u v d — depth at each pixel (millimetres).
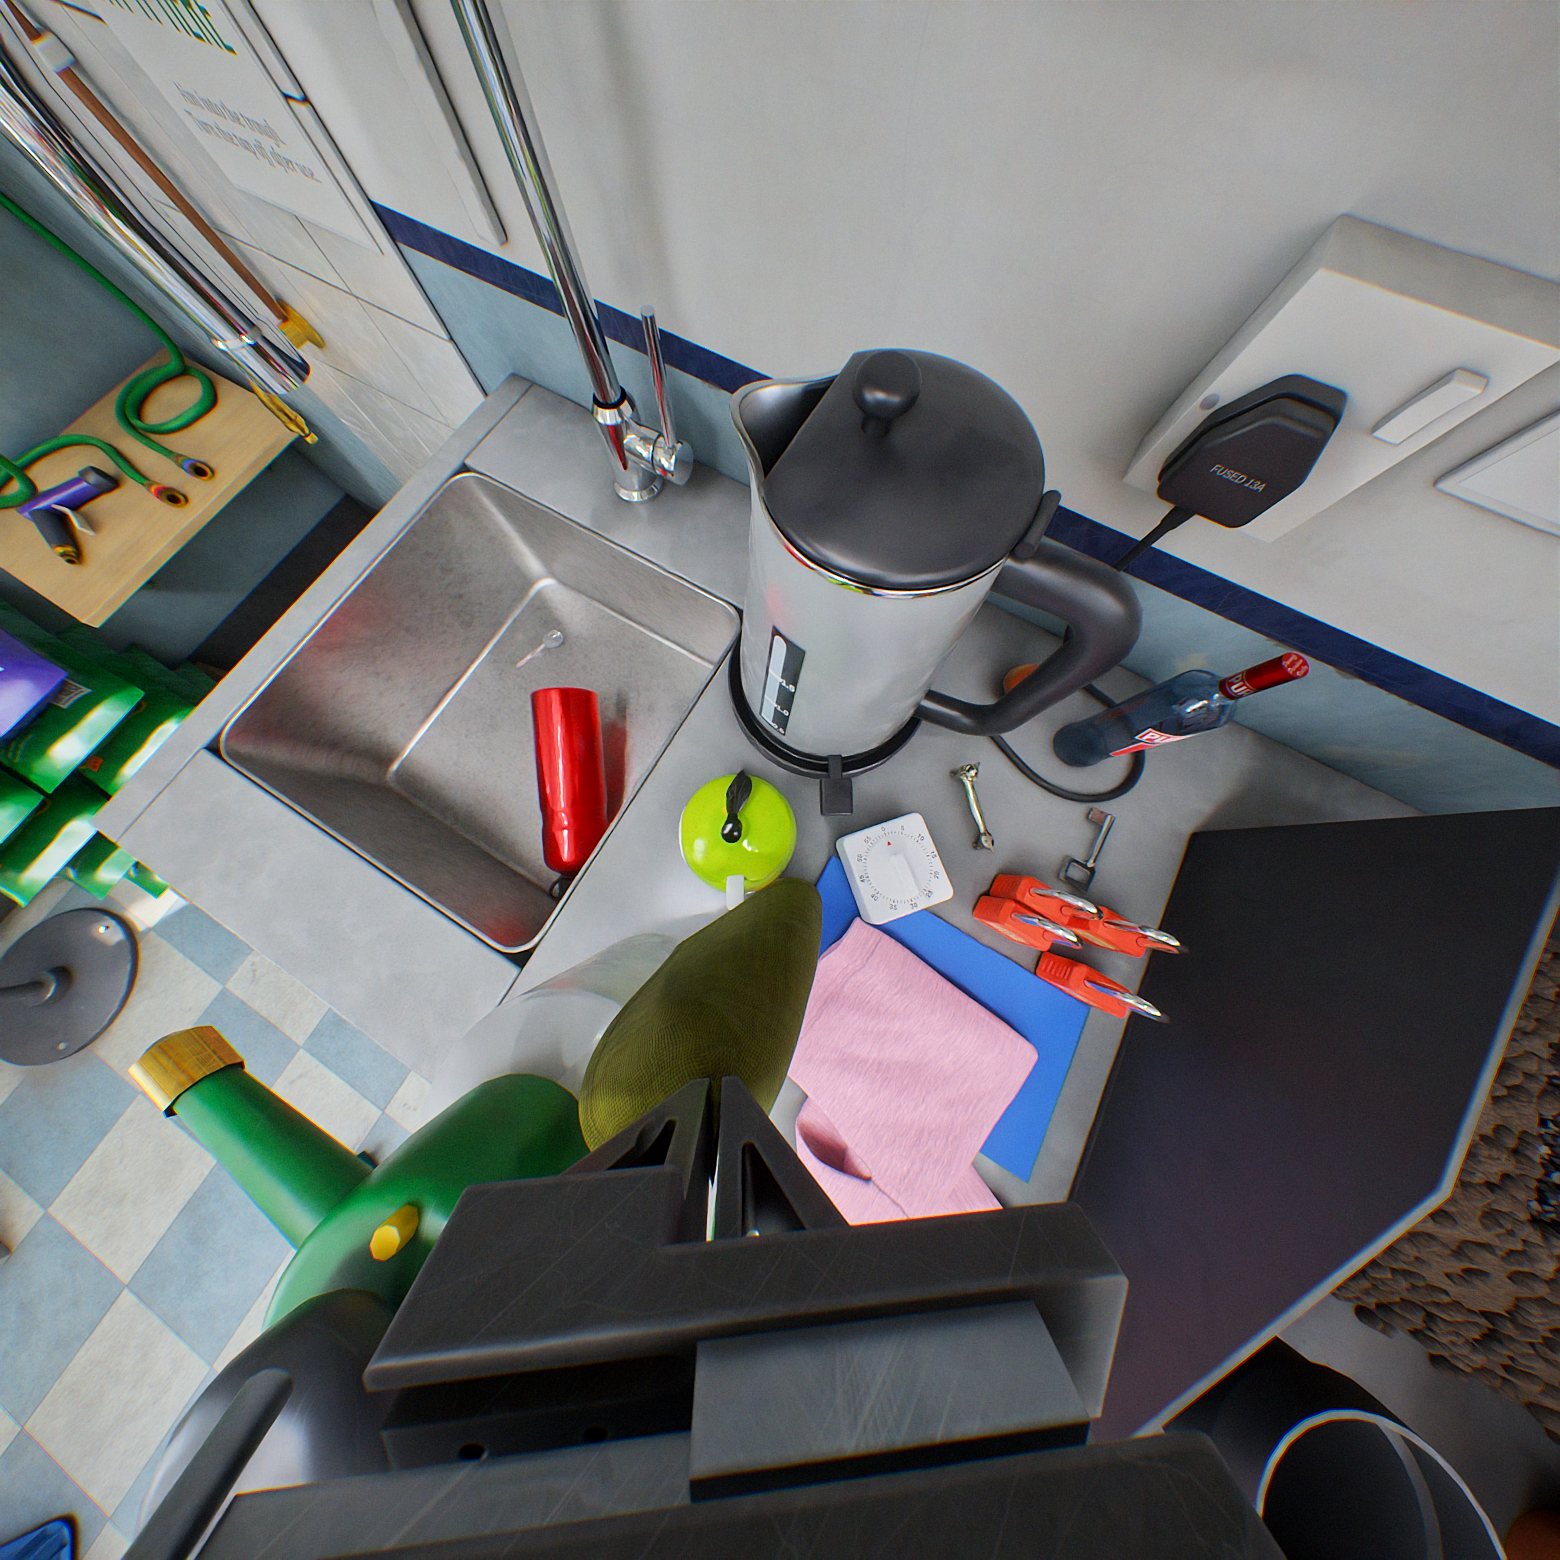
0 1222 1010
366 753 492
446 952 325
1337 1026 211
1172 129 159
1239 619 295
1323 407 168
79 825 880
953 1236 51
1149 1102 270
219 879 338
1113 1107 289
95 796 904
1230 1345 191
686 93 216
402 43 250
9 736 760
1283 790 351
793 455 160
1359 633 265
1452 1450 253
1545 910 174
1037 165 181
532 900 444
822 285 255
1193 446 194
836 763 316
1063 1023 308
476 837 508
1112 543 295
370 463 984
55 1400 935
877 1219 265
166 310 827
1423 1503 190
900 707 258
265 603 1323
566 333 382
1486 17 121
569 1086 183
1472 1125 166
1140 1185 252
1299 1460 222
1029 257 204
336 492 1342
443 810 516
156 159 455
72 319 857
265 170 387
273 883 337
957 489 152
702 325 313
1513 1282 209
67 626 1028
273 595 1330
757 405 182
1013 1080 287
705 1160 88
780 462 161
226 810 351
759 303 281
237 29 293
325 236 423
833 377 180
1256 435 175
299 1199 105
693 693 550
